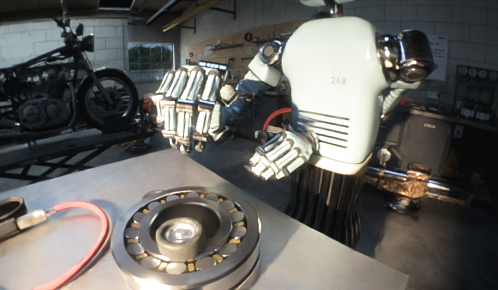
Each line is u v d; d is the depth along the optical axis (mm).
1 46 1865
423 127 1814
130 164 623
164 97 225
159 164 632
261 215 407
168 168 606
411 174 1535
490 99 1549
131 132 1905
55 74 1383
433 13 1798
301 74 507
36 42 2291
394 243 1287
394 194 1790
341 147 492
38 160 1233
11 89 1078
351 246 599
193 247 211
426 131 1797
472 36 1535
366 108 433
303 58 487
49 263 225
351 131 464
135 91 2011
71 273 211
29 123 1214
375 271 256
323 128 512
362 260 281
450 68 1844
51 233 288
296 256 302
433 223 1417
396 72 375
